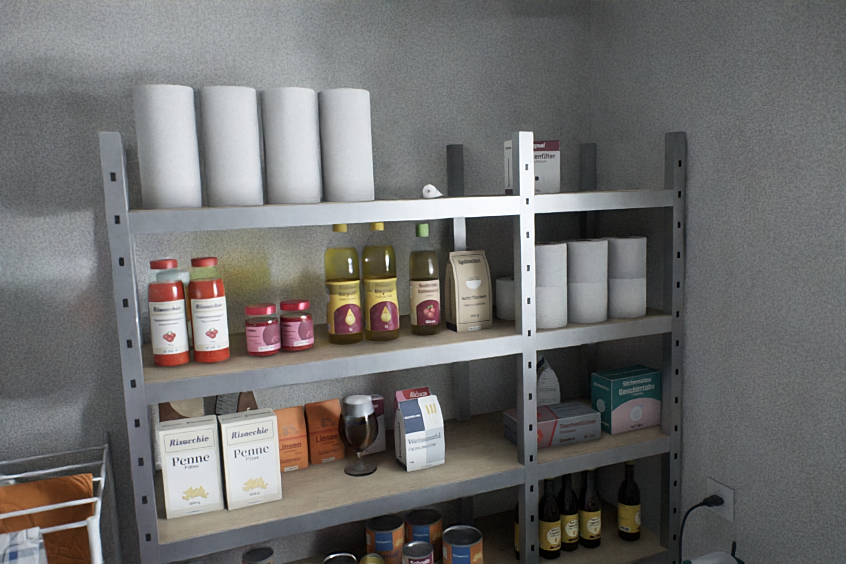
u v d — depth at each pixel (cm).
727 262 162.8
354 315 152.0
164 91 133.1
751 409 159.9
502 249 200.4
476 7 188.7
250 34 167.0
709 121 164.2
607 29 196.2
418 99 185.3
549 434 173.5
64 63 152.7
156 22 158.9
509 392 206.8
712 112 163.1
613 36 194.1
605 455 171.5
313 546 188.4
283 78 171.2
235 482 145.2
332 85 176.0
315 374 140.4
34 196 153.5
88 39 154.0
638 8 183.6
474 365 201.2
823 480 143.9
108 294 161.5
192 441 142.2
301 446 165.3
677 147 169.1
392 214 142.9
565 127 203.8
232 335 169.3
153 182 135.3
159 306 136.6
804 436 147.2
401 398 175.8
